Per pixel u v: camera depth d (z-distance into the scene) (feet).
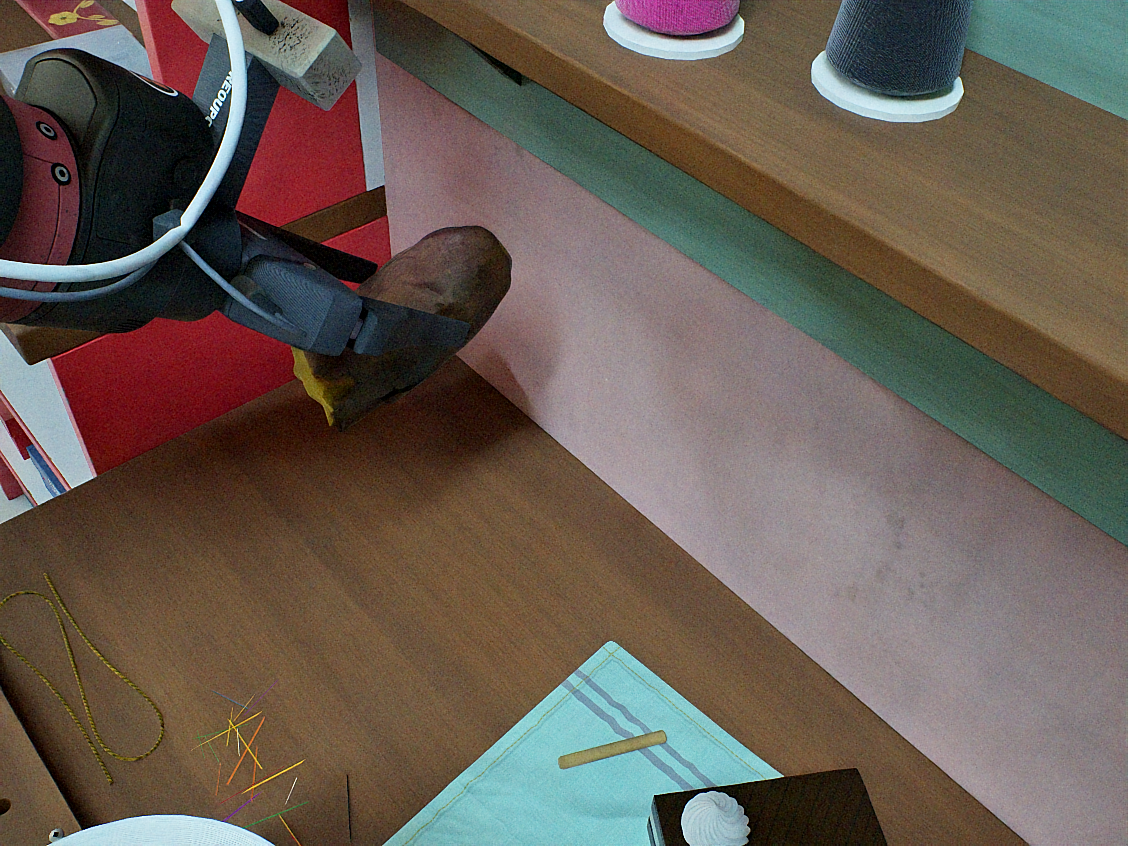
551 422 2.721
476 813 2.025
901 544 1.936
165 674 2.208
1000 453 1.595
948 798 2.094
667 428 2.337
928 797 2.094
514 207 2.400
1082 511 1.529
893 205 1.076
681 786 2.085
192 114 1.383
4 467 5.628
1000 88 1.265
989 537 1.766
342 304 1.569
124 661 2.225
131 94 1.293
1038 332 0.950
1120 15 1.185
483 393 2.843
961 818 2.066
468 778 2.073
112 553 2.419
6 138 1.172
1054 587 1.708
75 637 2.260
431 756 2.108
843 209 1.066
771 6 1.396
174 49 2.213
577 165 2.060
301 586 2.379
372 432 2.723
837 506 2.023
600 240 2.212
